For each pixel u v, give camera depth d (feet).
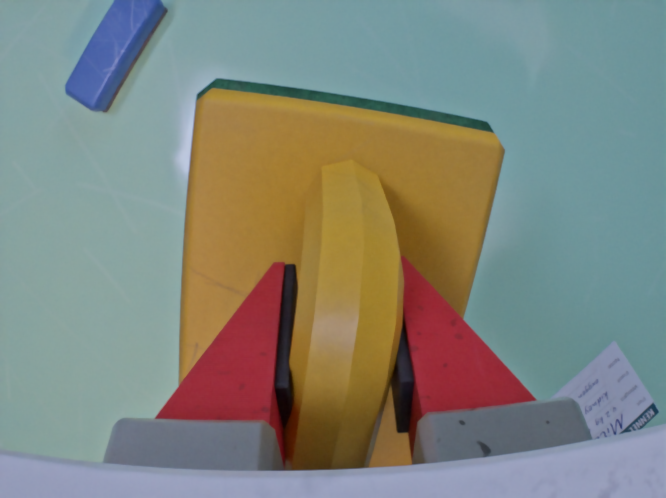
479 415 0.198
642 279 1.317
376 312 0.226
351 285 0.227
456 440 0.189
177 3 1.295
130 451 0.188
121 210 1.375
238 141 0.326
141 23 1.223
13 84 1.348
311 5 1.279
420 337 0.251
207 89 0.347
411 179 0.341
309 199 0.313
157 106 1.334
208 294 0.361
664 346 1.337
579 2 1.232
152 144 1.348
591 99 1.266
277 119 0.323
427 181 0.342
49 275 1.414
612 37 1.238
